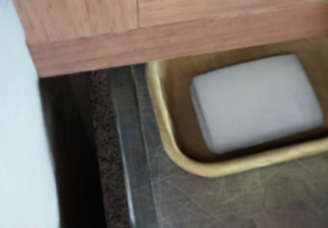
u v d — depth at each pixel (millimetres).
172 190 617
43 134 601
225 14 359
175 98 649
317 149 571
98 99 965
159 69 623
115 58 383
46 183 569
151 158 631
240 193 615
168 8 344
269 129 607
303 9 369
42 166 561
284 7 365
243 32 381
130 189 617
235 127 607
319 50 654
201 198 613
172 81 652
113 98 659
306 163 627
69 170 793
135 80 667
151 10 343
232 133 605
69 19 338
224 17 363
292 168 625
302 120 611
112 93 662
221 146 604
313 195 613
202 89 626
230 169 564
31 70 587
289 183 618
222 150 606
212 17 362
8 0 515
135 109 653
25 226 433
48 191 574
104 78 980
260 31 383
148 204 611
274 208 608
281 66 634
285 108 614
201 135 633
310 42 656
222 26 371
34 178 505
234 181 620
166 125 580
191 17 356
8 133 424
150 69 603
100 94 969
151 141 638
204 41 382
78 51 369
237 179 621
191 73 658
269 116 611
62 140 766
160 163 628
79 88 1100
